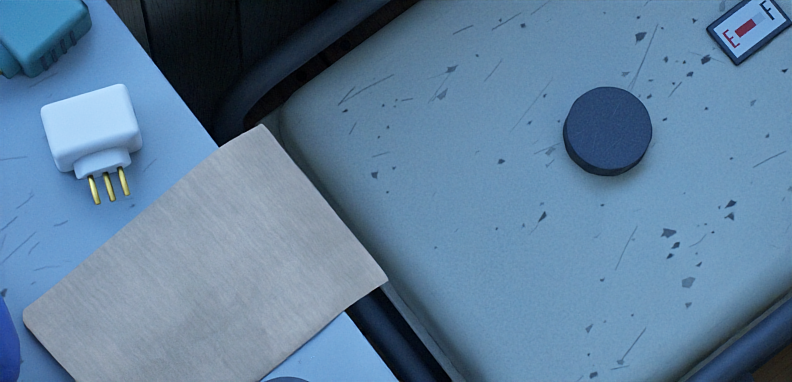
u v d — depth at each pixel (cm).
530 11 188.2
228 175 146.4
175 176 146.5
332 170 185.1
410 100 186.1
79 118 143.1
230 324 143.5
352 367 143.5
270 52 184.9
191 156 146.9
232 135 190.1
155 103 147.8
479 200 184.0
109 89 143.6
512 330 181.4
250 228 145.3
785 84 186.9
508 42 187.5
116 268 144.5
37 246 145.2
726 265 182.9
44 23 145.1
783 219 184.0
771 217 184.0
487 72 186.8
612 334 181.4
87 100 143.4
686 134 185.7
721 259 183.1
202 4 202.2
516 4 188.4
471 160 184.9
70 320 143.2
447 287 182.3
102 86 148.0
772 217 184.0
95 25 149.1
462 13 188.1
